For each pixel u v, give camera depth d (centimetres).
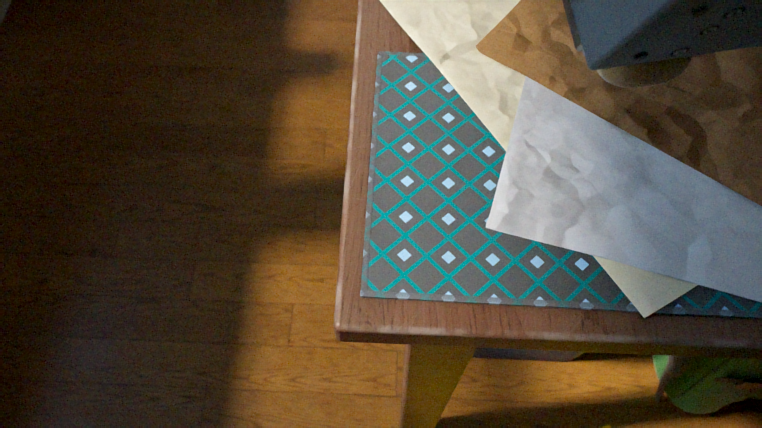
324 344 120.1
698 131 50.0
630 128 50.0
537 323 42.9
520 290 43.8
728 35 28.9
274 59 154.8
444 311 43.3
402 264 44.8
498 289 43.9
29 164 139.9
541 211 46.6
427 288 43.9
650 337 42.5
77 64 154.0
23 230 131.9
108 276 126.9
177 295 124.9
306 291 125.3
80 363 118.3
